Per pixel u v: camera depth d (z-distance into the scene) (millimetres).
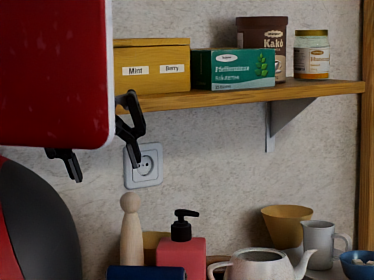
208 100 1212
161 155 1417
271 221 1519
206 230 1518
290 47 1595
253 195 1583
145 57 1194
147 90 1203
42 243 490
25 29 426
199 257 1176
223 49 1295
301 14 1603
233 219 1558
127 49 1171
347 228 1775
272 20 1375
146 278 1068
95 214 1358
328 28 1657
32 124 435
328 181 1716
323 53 1432
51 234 499
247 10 1513
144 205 1420
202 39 1454
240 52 1282
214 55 1253
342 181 1744
